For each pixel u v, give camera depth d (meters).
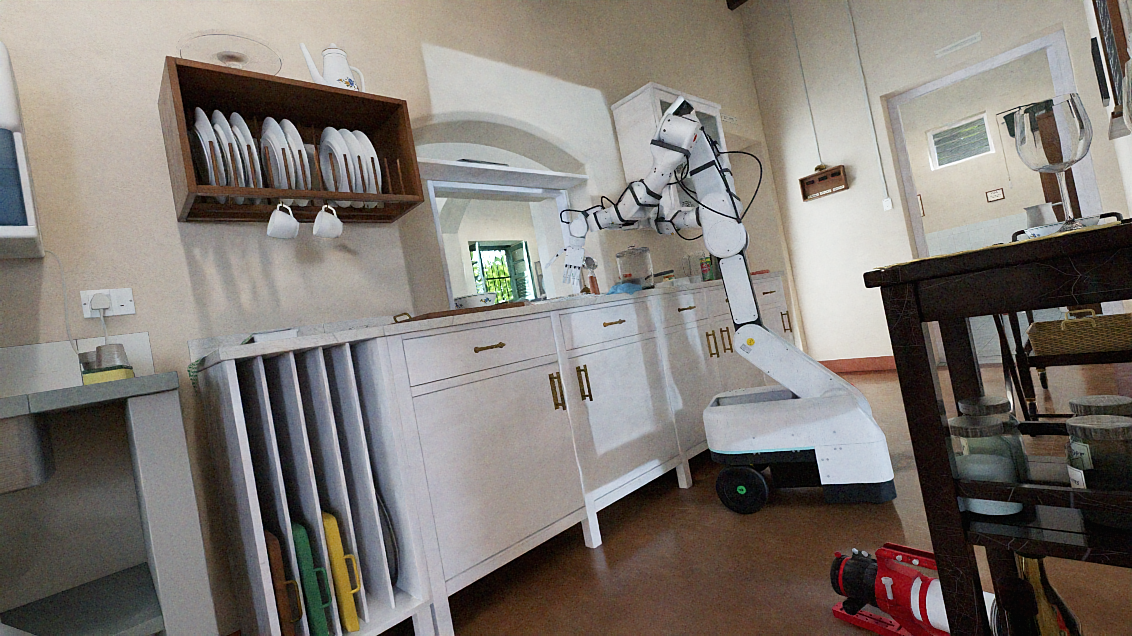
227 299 1.574
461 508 1.486
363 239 1.894
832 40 4.023
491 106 2.410
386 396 1.377
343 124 1.834
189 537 1.022
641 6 3.434
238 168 1.427
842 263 4.162
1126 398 0.588
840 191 4.096
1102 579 1.161
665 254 3.200
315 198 1.535
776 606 1.285
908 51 3.677
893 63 3.751
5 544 1.200
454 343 1.547
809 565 1.442
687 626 1.271
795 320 4.395
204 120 1.384
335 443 1.318
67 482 1.283
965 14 3.427
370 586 1.454
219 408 1.273
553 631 1.356
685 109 2.041
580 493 1.805
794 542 1.587
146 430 1.002
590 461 1.860
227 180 1.477
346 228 1.857
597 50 3.032
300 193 1.498
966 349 0.757
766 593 1.348
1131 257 0.462
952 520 0.576
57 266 1.328
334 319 1.782
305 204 1.634
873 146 3.906
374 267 1.907
